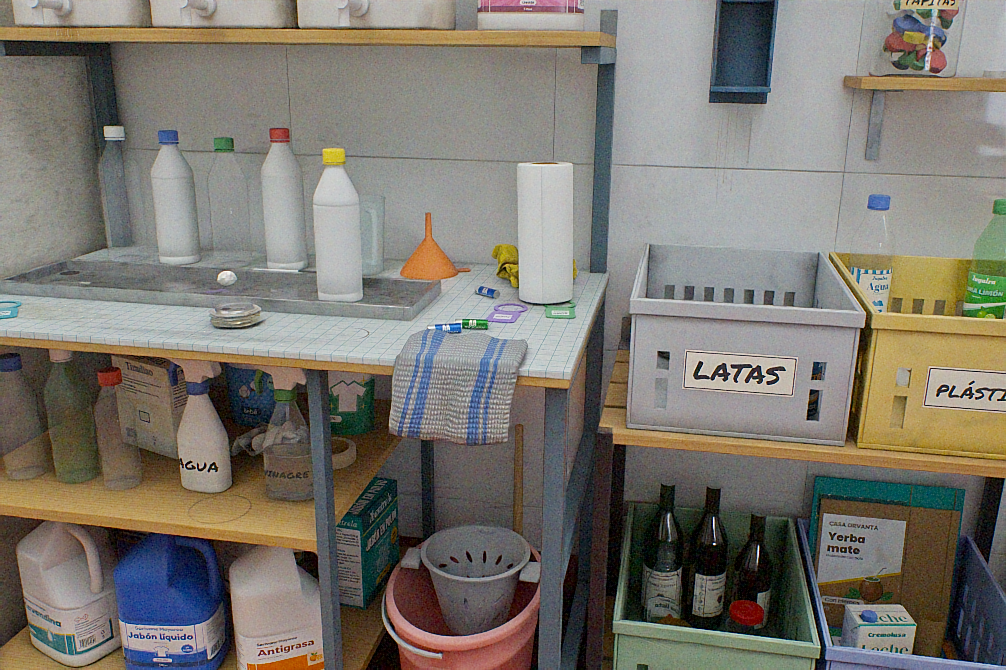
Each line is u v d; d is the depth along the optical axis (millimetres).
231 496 1466
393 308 1370
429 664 1436
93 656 1584
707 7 1565
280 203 1633
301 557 1842
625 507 1877
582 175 1692
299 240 1668
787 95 1583
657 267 1668
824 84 1566
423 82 1697
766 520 1775
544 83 1655
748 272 1639
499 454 1896
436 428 1203
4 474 1532
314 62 1725
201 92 1786
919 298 1596
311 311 1398
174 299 1438
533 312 1427
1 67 1578
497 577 1533
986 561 1719
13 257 1638
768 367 1273
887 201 1501
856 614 1508
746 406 1296
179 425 1583
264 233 1849
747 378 1283
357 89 1725
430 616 1703
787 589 1712
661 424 1329
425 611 1689
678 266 1660
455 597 1561
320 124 1759
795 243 1654
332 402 1693
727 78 1585
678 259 1656
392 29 1374
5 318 1358
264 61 1743
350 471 1558
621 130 1654
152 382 1571
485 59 1663
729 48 1570
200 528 1372
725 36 1566
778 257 1621
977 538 1716
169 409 1564
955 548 1704
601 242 1673
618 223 1705
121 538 1823
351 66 1714
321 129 1761
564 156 1688
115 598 1601
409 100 1712
